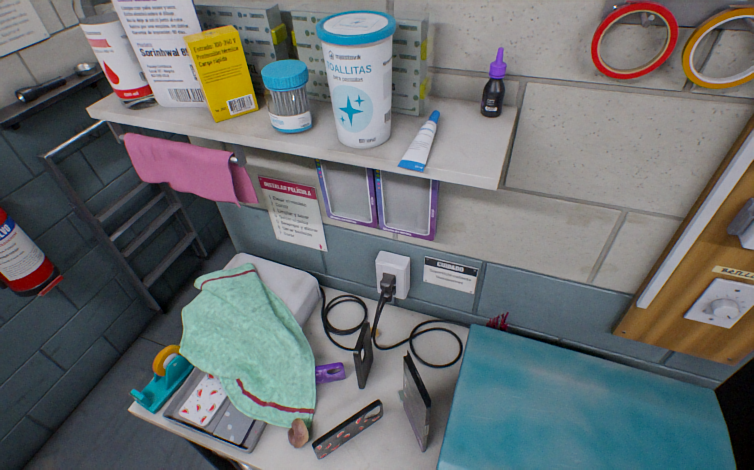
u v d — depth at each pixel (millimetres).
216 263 2521
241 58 587
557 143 632
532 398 696
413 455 827
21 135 1461
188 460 1716
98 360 1966
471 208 779
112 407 1898
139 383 1977
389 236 917
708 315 726
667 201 632
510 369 735
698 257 662
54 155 1518
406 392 813
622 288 779
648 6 462
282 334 913
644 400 685
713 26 453
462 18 560
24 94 1384
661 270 691
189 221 2219
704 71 503
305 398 896
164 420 904
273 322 923
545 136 631
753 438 1371
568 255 772
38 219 1576
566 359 753
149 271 2095
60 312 1738
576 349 950
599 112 579
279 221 1023
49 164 1496
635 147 594
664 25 487
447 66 612
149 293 2060
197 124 623
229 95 609
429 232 798
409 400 806
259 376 944
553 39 538
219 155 668
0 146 1409
